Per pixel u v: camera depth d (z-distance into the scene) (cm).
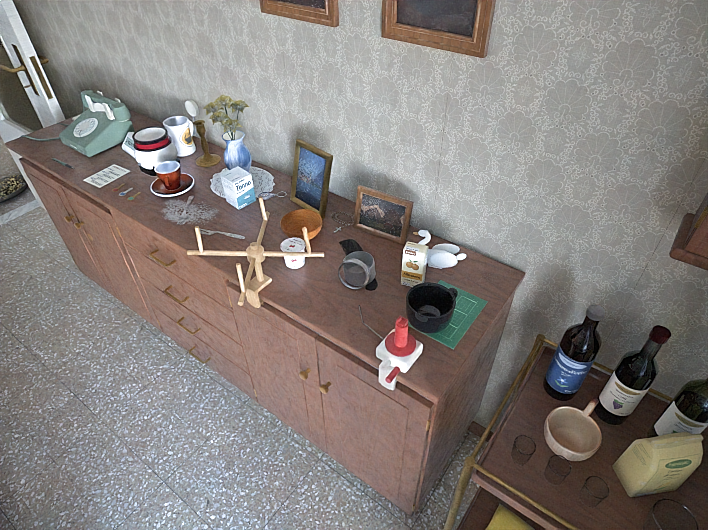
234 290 131.3
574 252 113.6
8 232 282.9
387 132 128.0
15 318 231.1
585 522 95.4
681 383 115.5
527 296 129.8
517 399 116.3
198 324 165.9
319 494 166.3
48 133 189.4
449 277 123.3
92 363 210.2
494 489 98.9
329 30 121.3
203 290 145.4
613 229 104.6
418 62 111.0
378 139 131.3
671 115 86.1
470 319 112.1
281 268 127.0
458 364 102.9
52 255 266.3
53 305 237.2
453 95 110.2
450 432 135.9
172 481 170.6
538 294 127.1
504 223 121.2
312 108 140.2
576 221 108.9
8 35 187.4
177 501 165.4
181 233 139.2
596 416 112.7
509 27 94.7
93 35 192.5
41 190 192.2
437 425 114.3
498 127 107.8
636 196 97.7
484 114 108.1
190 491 167.9
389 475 135.8
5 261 263.1
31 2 208.9
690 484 100.6
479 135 111.8
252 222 142.7
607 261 109.6
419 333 109.5
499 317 125.4
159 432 184.9
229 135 143.5
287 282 123.0
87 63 208.5
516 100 101.9
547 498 99.0
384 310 115.1
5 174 333.3
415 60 111.2
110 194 155.5
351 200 152.1
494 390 161.1
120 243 169.1
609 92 90.2
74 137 175.8
